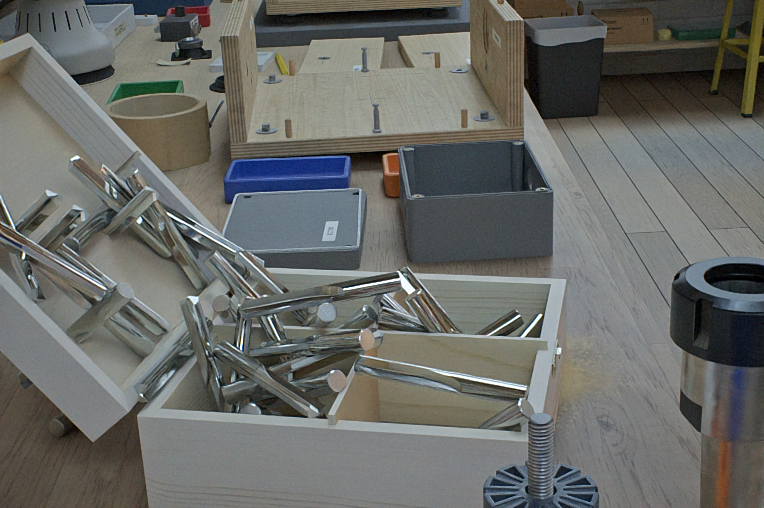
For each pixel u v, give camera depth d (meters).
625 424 0.622
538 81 4.513
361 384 0.583
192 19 1.623
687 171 3.913
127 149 0.694
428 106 1.116
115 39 1.584
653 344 0.707
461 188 0.956
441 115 1.084
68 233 0.595
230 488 0.554
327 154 1.096
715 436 0.431
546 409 0.558
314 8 1.563
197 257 0.704
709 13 5.103
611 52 5.153
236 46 1.001
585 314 0.750
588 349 0.704
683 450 0.596
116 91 1.268
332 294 0.607
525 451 0.516
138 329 0.614
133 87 1.300
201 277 0.693
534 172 0.894
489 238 0.836
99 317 0.580
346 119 1.086
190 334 0.594
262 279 0.689
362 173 1.038
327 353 0.573
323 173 1.023
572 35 4.441
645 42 4.802
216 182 1.033
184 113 1.062
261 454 0.544
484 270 0.823
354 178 1.026
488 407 0.612
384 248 0.870
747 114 4.467
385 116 1.089
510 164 0.951
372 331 0.584
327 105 1.136
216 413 0.549
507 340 0.597
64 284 0.585
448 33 1.510
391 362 0.565
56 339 0.544
